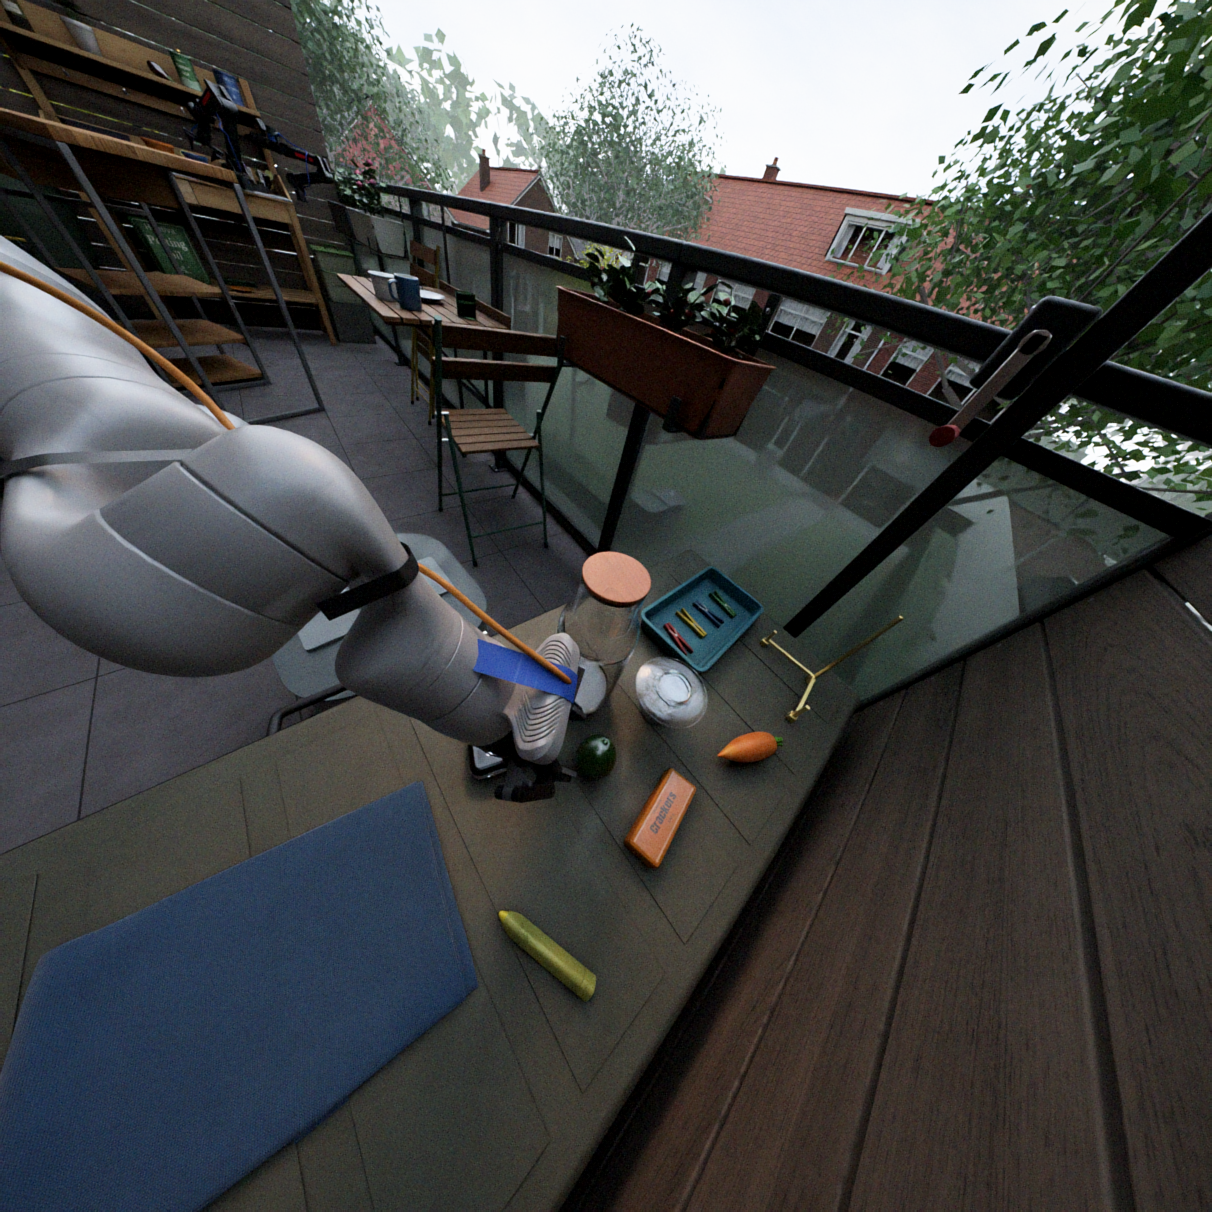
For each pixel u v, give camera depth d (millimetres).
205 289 1599
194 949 246
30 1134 178
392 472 1629
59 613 82
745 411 664
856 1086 202
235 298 2422
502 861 339
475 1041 253
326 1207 192
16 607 813
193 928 253
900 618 458
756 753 454
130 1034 213
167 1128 194
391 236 1629
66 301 137
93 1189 175
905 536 534
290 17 1806
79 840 270
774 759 495
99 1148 183
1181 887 166
